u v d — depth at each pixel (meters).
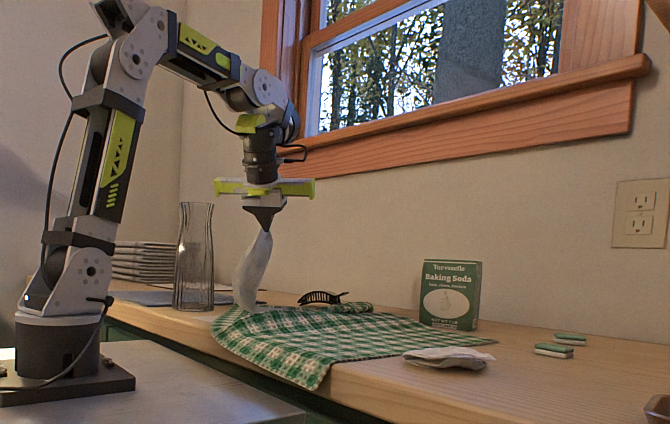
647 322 0.743
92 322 0.519
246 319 0.630
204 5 1.852
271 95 0.735
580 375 0.474
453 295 0.774
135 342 0.794
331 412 0.515
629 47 0.747
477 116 0.949
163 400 0.490
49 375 0.493
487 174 0.949
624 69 0.733
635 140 0.756
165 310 0.845
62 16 1.679
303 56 1.493
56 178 1.711
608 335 0.784
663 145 0.728
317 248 1.341
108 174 0.530
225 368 0.687
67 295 0.504
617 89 0.762
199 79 0.699
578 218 0.820
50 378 0.493
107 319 1.088
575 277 0.823
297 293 1.409
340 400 0.463
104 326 1.051
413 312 1.022
